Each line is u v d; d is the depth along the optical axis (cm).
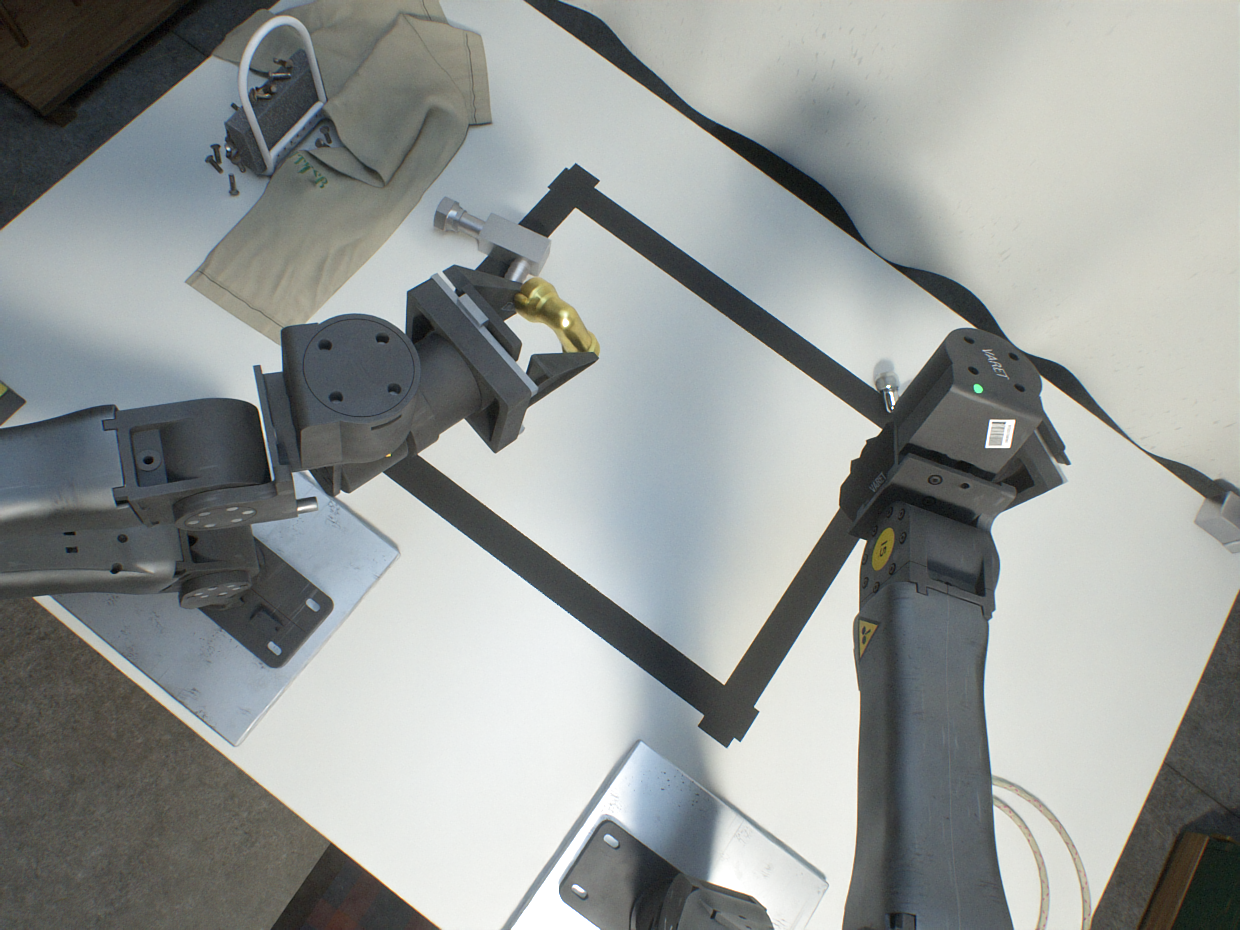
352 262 85.2
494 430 54.1
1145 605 87.9
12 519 41.2
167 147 85.9
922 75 76.8
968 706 40.0
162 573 57.8
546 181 91.3
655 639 79.4
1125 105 67.9
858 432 88.5
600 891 70.6
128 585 57.7
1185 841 158.4
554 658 77.5
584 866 71.0
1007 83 70.0
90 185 83.6
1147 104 66.9
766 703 79.2
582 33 195.0
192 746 142.0
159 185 84.7
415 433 49.8
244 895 137.1
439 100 88.3
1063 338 89.9
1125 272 78.1
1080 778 81.7
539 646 77.6
